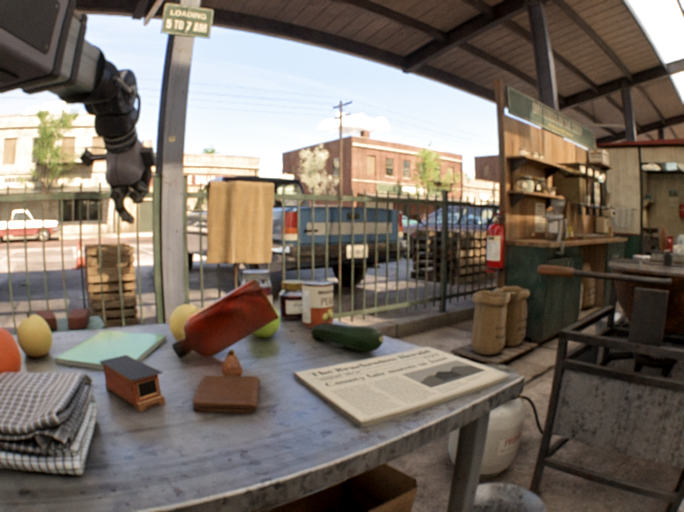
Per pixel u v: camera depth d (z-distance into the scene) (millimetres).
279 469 418
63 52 319
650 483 1182
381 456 483
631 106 8494
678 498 831
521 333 3118
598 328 2415
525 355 3093
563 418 1261
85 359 674
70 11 310
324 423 538
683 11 4895
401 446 503
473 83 9204
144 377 530
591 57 7701
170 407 551
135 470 375
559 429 1270
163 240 2486
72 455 342
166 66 2611
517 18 6409
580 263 3632
